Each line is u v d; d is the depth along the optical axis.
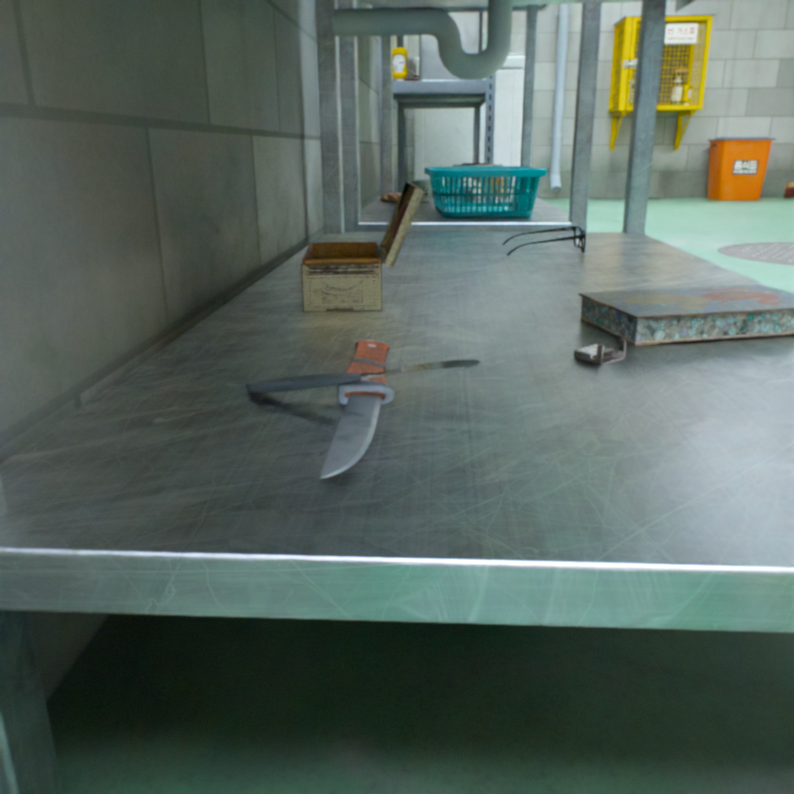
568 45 5.515
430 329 0.699
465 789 0.451
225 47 0.938
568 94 5.622
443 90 2.978
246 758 0.476
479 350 0.625
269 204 1.185
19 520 0.341
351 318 0.747
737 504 0.352
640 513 0.344
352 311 0.779
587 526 0.332
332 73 1.411
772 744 0.484
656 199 5.631
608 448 0.419
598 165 5.773
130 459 0.408
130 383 0.542
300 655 0.572
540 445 0.424
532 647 0.580
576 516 0.342
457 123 4.447
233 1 0.971
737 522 0.335
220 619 0.617
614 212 4.513
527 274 1.002
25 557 0.316
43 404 0.518
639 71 1.387
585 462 0.400
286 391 0.522
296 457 0.409
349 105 1.641
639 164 1.433
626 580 0.303
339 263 0.766
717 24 5.416
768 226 3.653
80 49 0.565
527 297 0.846
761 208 4.734
